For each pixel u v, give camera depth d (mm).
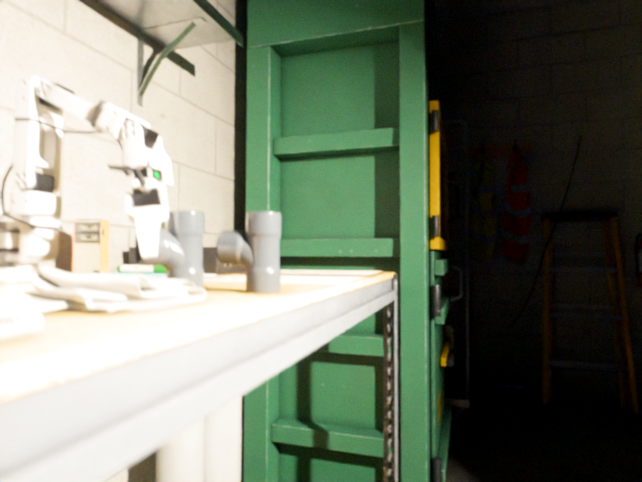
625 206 2841
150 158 522
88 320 321
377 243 1443
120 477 1100
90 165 1020
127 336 259
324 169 1585
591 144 2913
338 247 1483
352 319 728
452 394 2485
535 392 2967
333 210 1569
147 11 1081
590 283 2888
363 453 1434
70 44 971
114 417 250
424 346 1357
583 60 2944
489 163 3105
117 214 1097
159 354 286
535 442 2246
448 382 2530
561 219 2883
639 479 1878
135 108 1160
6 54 835
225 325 358
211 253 1016
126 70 1131
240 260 553
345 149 1491
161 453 1024
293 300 498
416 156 1383
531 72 3040
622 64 2873
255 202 1551
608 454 2113
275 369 435
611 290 2758
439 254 1762
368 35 1485
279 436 1526
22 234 555
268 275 541
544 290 2806
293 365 1597
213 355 347
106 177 1065
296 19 1526
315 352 1573
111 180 1080
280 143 1562
